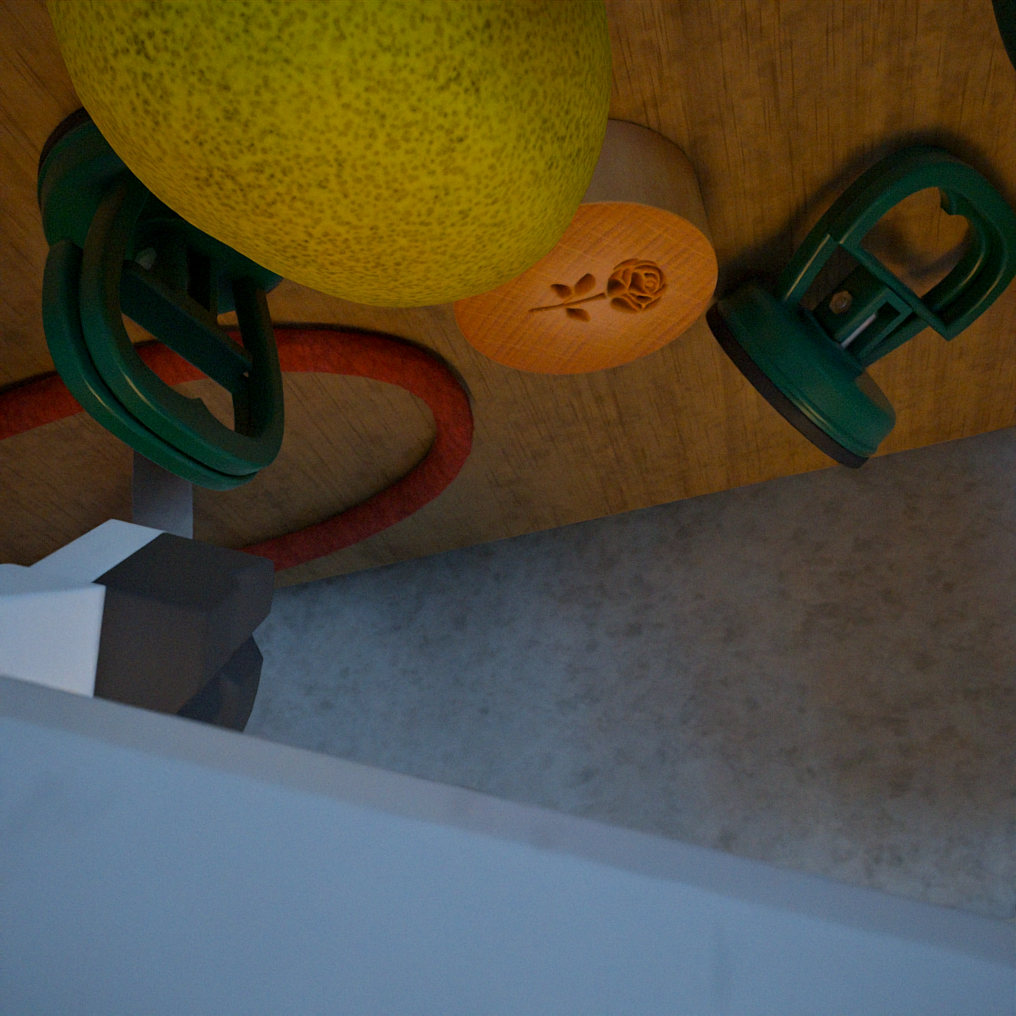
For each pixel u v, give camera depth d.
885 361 0.345
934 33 0.239
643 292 0.266
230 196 0.156
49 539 0.380
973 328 0.335
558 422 0.353
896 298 0.279
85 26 0.148
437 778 0.409
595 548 0.432
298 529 0.394
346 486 0.372
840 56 0.241
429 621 0.436
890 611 0.394
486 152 0.157
